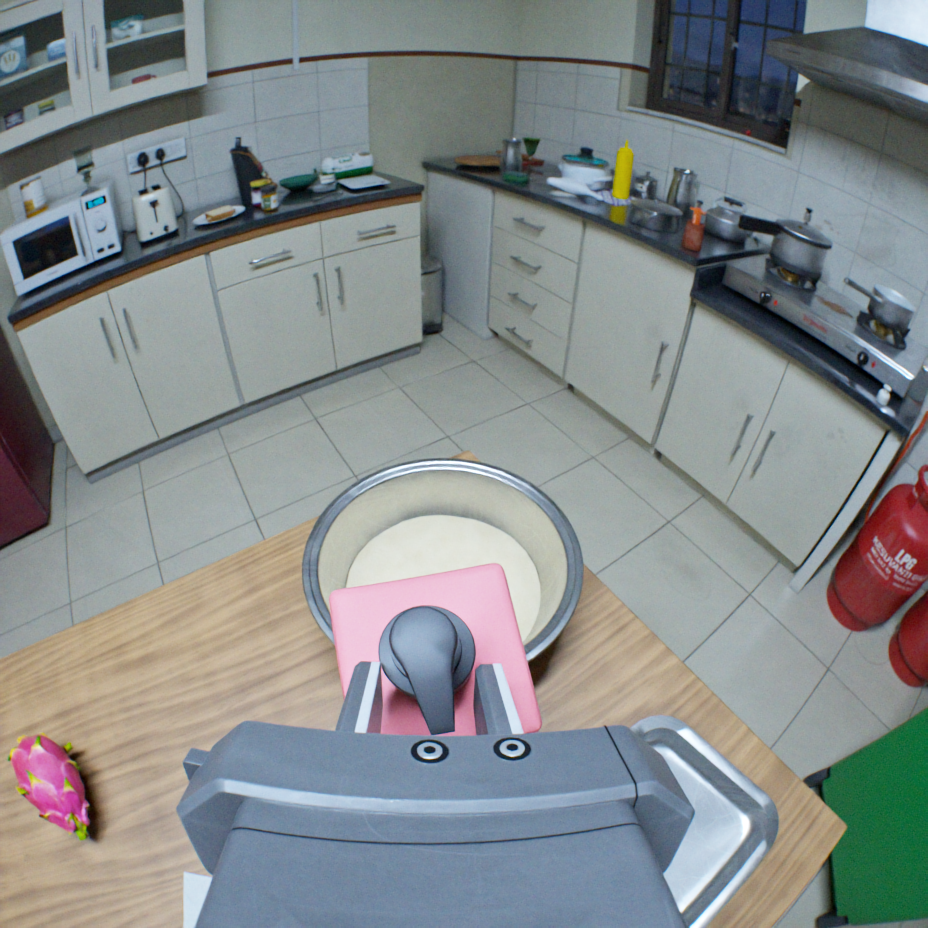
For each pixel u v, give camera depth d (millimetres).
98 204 1278
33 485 1493
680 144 1732
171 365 1716
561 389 2306
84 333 1407
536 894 61
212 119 1610
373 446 1987
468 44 2000
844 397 1134
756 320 1303
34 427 1676
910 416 1001
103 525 1610
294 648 490
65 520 1607
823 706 1160
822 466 1279
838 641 1324
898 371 1008
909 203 1053
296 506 1745
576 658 495
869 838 623
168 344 1661
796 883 281
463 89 2173
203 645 479
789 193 1443
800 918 686
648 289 1624
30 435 1602
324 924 51
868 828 641
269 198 1618
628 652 498
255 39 1473
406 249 2056
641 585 1538
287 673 468
